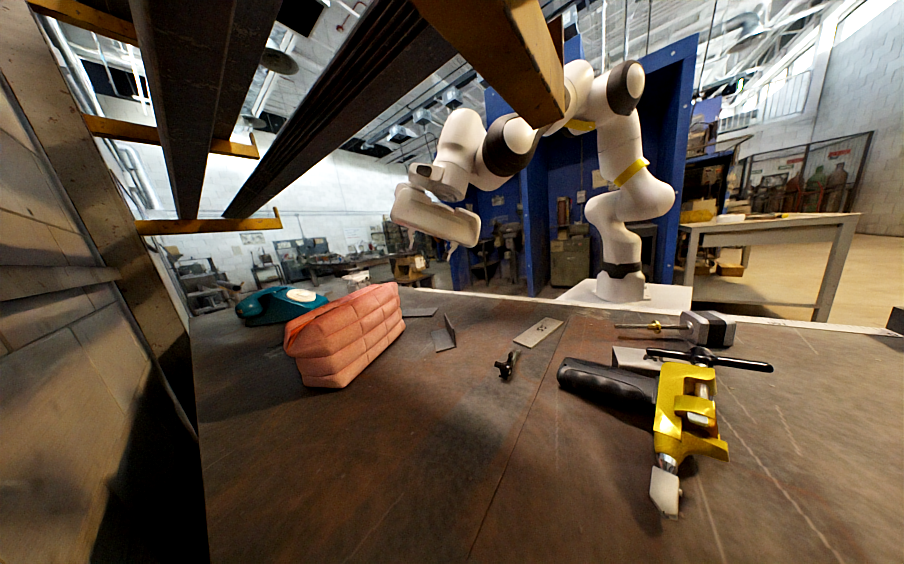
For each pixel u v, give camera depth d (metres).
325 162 8.650
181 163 0.341
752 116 6.198
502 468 0.184
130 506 0.320
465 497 0.167
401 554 0.141
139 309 0.663
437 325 0.492
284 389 0.330
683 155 1.835
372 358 0.367
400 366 0.351
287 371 0.379
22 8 0.521
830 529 0.129
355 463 0.204
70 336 0.356
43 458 0.227
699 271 2.467
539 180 3.103
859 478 0.149
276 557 0.147
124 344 0.550
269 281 6.978
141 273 0.664
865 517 0.132
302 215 8.047
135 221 0.658
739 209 4.202
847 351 0.263
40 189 0.478
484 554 0.137
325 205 8.700
